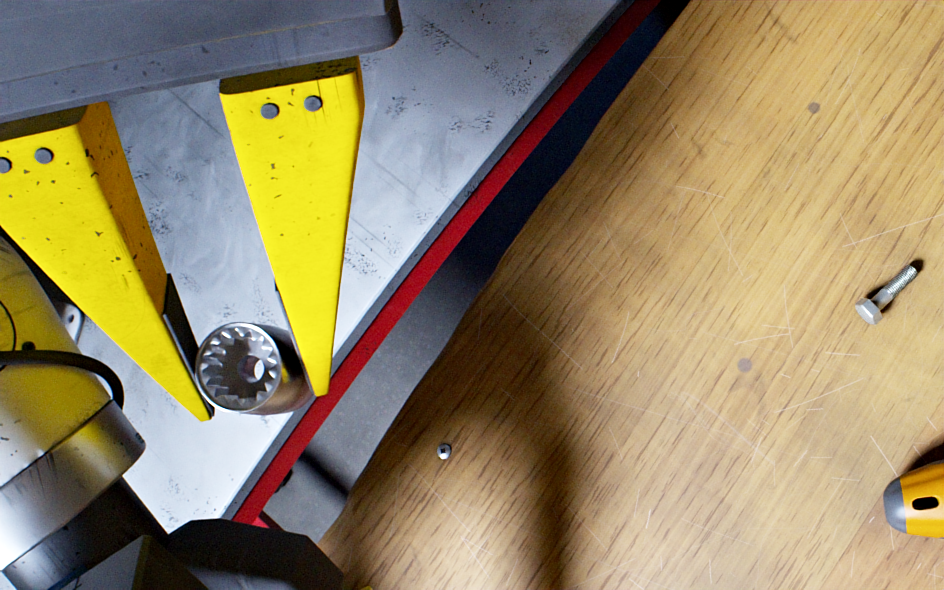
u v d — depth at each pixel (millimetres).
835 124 432
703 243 424
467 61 547
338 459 1301
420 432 411
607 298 420
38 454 237
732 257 423
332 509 1292
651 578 404
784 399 415
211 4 130
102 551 258
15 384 234
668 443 412
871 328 419
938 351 418
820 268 423
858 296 421
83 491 246
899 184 428
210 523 296
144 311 237
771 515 408
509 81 546
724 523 407
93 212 209
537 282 421
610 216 425
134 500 278
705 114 432
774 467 411
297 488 1295
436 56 548
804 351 418
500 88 545
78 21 121
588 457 411
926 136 432
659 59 436
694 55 436
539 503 408
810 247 424
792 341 418
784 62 436
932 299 421
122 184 221
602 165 429
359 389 1316
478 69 547
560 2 553
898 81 435
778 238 425
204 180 537
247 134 216
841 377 416
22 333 240
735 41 437
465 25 551
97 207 209
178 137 541
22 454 233
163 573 216
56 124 192
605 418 413
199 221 533
